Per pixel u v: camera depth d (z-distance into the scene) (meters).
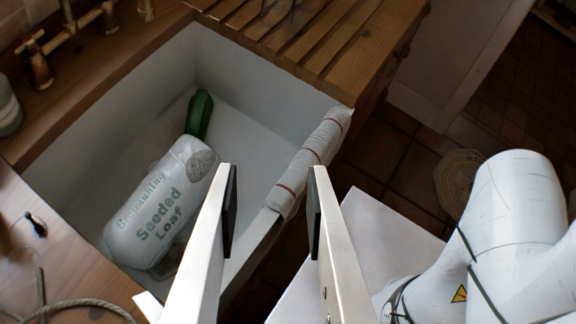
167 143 1.023
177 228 0.836
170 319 0.085
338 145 0.916
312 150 0.794
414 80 1.862
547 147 2.093
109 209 0.906
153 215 0.784
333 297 0.101
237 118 1.096
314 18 0.964
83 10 0.805
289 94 0.957
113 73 0.784
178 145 0.866
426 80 1.823
